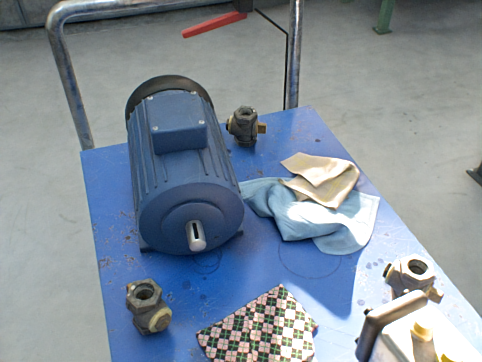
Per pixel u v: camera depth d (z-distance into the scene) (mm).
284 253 783
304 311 704
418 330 550
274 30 2948
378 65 2650
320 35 2898
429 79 2543
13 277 1669
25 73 2589
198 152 696
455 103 2388
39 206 1904
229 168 714
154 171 679
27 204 1912
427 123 2278
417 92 2461
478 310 1577
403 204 1907
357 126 2267
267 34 2913
